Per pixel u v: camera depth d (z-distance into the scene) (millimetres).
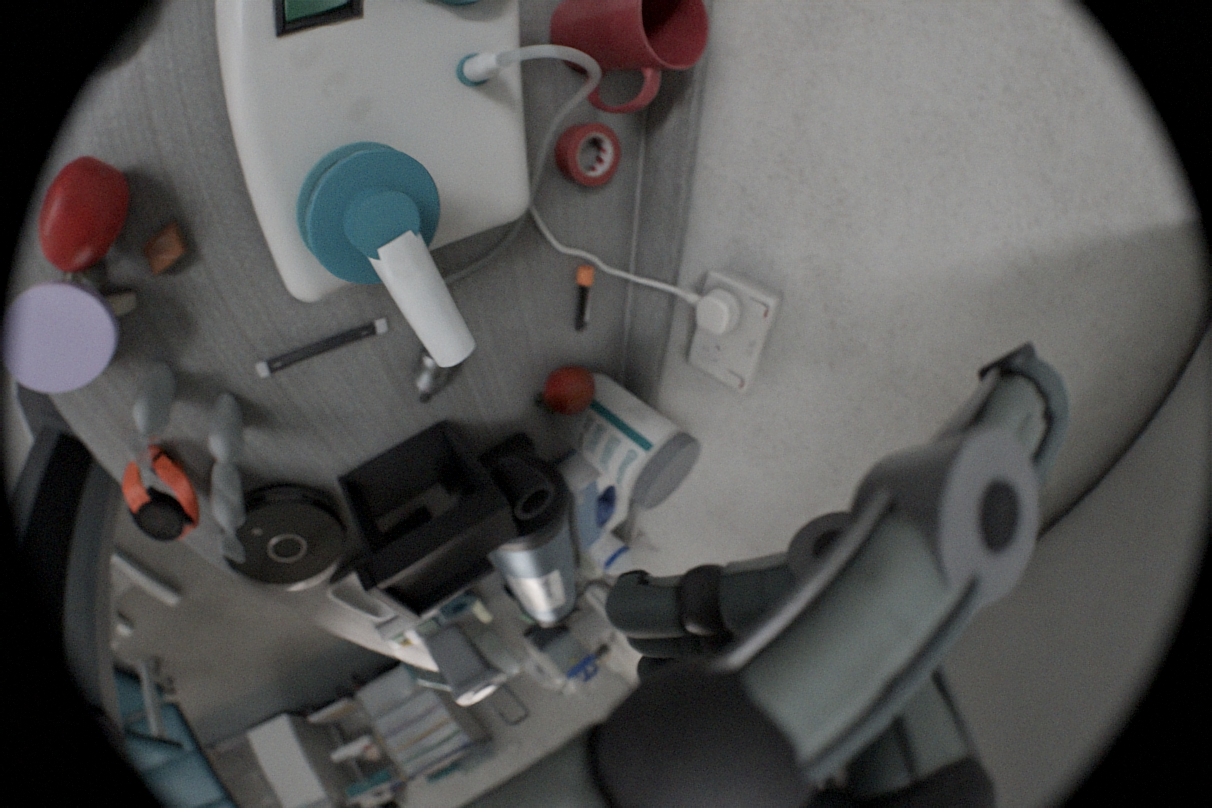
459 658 533
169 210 88
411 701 1770
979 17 66
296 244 114
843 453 346
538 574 425
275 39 53
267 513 211
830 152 223
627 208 373
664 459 394
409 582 253
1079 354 123
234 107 61
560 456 550
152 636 499
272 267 166
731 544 568
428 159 138
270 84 65
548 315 383
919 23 105
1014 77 77
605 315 449
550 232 324
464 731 1695
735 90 247
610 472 432
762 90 231
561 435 498
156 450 126
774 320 336
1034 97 74
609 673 2540
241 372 177
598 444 435
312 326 209
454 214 166
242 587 938
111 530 242
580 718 2216
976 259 174
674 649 65
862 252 248
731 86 247
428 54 103
